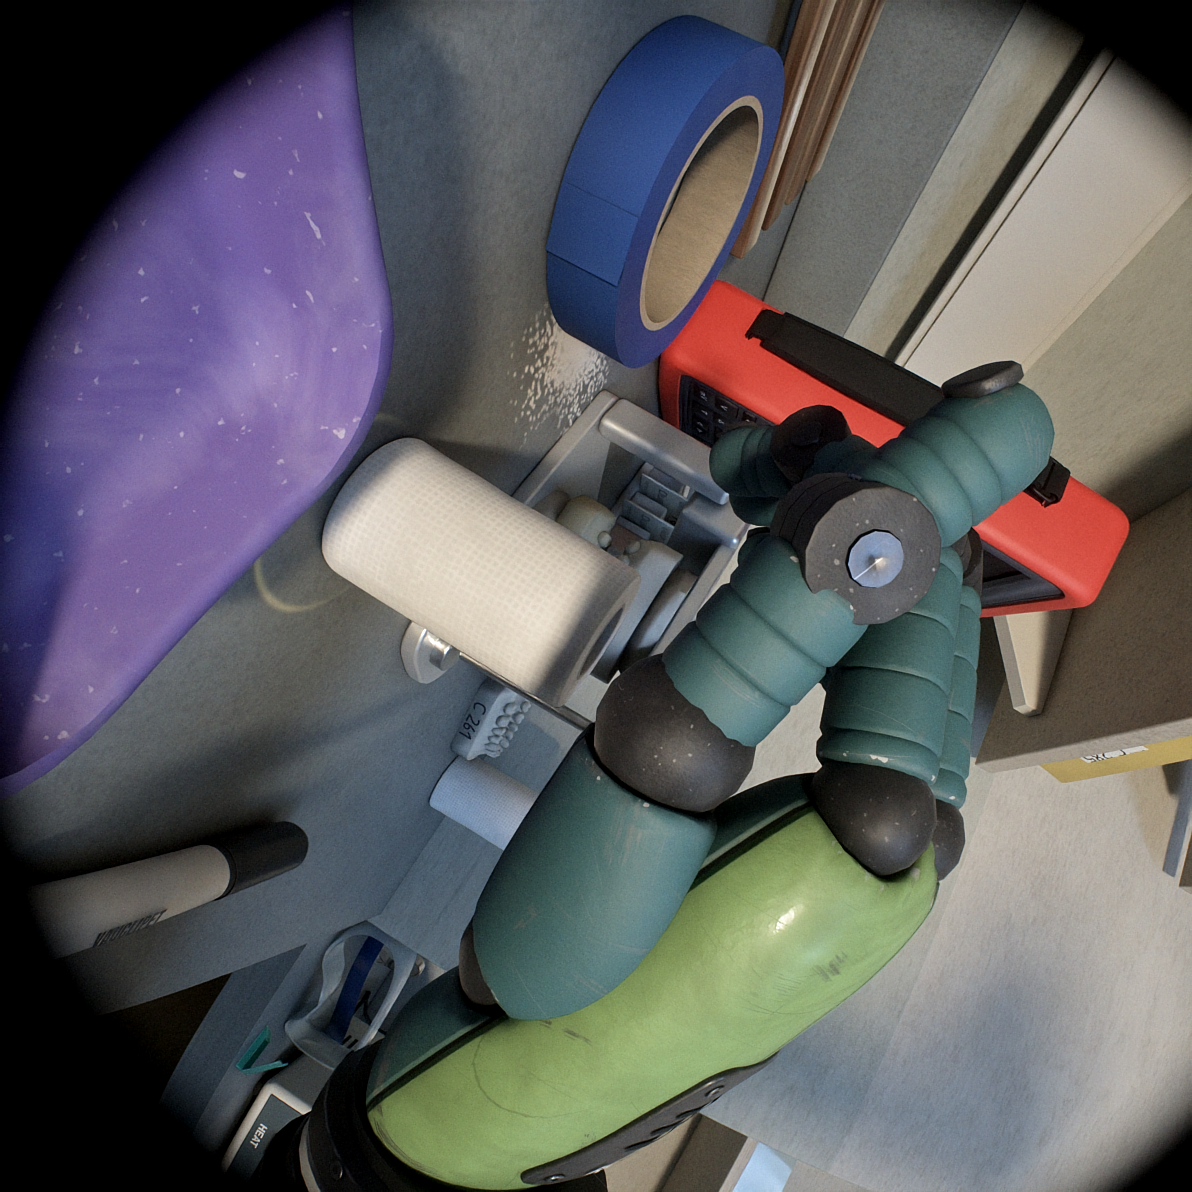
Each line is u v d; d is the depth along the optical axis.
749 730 0.077
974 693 0.104
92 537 0.083
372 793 0.302
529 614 0.150
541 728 0.537
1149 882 0.584
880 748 0.079
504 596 0.150
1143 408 0.438
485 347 0.179
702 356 0.314
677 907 0.078
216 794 0.170
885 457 0.075
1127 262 0.340
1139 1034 0.532
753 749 0.081
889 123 0.351
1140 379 0.421
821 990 0.080
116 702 0.080
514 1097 0.079
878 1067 0.491
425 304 0.143
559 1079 0.078
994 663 0.633
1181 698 0.364
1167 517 0.476
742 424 0.124
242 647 0.149
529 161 0.145
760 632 0.074
